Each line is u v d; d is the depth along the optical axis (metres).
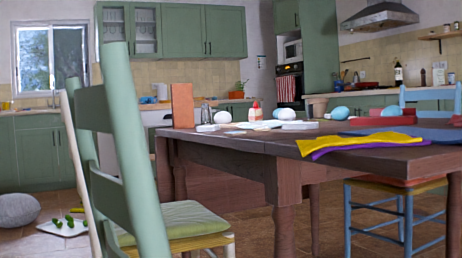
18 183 4.171
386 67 4.312
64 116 1.040
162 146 1.866
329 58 4.964
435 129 0.951
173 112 1.680
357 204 1.894
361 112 3.944
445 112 1.875
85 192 1.056
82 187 1.055
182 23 5.170
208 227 1.206
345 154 0.678
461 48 3.418
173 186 1.899
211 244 1.176
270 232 2.611
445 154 0.591
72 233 2.740
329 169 1.079
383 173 0.599
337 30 5.012
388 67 4.285
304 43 4.803
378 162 0.608
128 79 0.371
